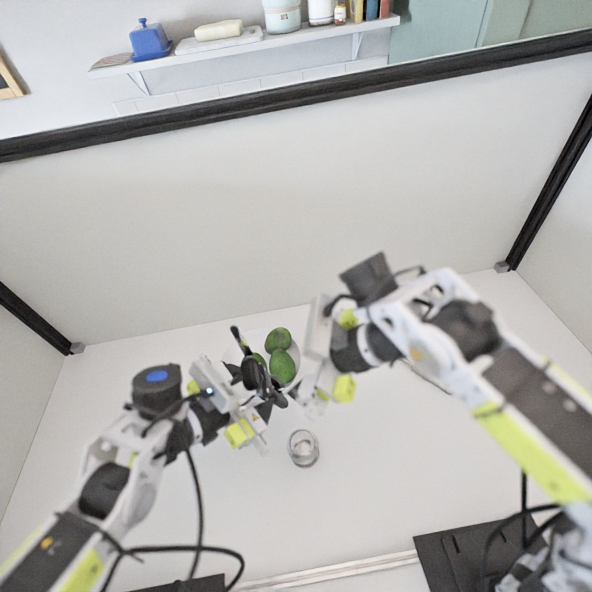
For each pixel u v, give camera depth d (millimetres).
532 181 806
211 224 765
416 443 719
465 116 662
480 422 278
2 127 1166
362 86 574
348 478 690
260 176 694
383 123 648
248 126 616
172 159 642
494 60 573
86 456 363
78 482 359
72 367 979
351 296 364
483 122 676
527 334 863
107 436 378
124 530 347
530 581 346
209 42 926
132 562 639
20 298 848
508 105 658
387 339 373
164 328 1022
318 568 582
